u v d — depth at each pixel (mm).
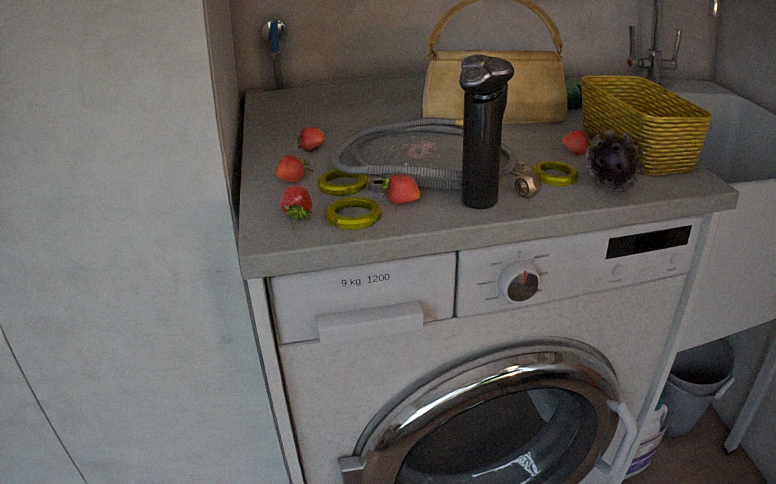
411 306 653
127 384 790
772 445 1131
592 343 779
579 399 797
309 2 1004
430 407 711
